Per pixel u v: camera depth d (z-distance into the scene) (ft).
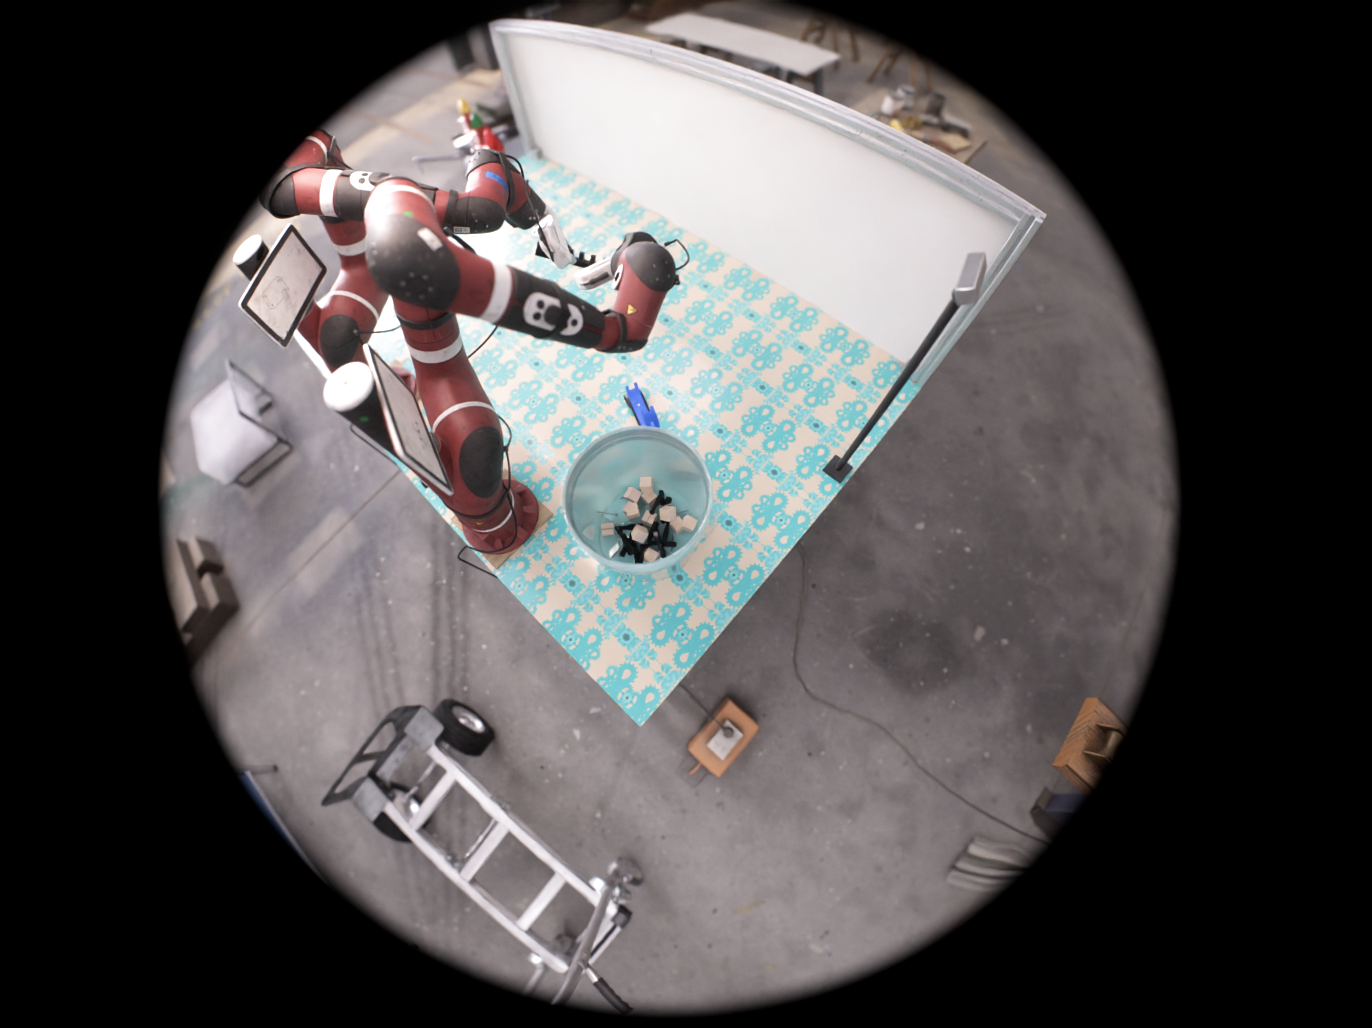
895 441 6.960
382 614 6.299
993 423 7.015
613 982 4.543
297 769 5.514
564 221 5.232
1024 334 7.657
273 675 6.001
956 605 6.030
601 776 5.474
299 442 7.434
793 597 6.178
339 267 9.048
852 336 4.444
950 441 6.926
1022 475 6.672
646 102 4.000
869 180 3.187
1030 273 8.226
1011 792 5.111
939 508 6.541
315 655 6.104
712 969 4.583
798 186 3.664
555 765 5.535
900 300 3.811
